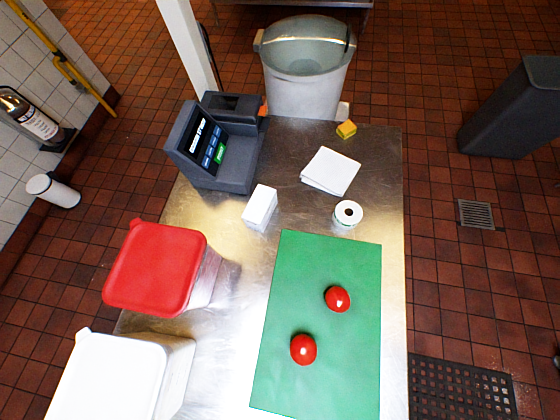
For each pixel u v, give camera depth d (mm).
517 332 1315
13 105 1397
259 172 779
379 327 563
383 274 623
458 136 1844
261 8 2792
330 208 710
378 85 2157
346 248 645
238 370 557
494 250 1501
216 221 717
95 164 1994
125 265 484
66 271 1627
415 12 2567
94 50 2663
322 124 845
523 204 1613
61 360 1405
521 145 1613
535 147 1607
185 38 611
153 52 2578
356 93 2133
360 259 630
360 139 807
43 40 1557
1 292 1597
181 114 620
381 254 633
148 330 605
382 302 596
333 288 565
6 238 1596
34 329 1489
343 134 790
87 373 409
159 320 613
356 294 596
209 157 671
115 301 454
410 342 1328
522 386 1218
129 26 2817
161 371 401
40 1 1580
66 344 1439
